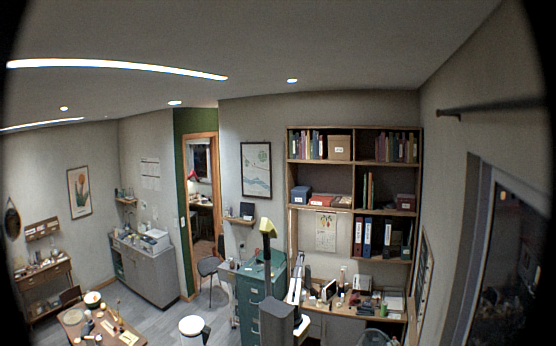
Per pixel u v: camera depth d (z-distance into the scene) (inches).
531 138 12.86
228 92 99.55
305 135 100.40
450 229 41.56
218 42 36.53
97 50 27.97
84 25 19.60
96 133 154.11
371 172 92.10
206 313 147.06
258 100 118.83
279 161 117.55
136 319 131.59
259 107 118.98
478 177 32.53
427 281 57.64
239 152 126.04
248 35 34.68
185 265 154.80
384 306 86.06
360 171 102.29
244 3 24.30
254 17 28.28
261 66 56.15
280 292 104.52
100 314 83.41
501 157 19.83
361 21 28.75
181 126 150.87
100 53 29.52
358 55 45.72
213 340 125.23
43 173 111.41
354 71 61.83
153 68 45.53
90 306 84.35
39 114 61.95
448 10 20.46
